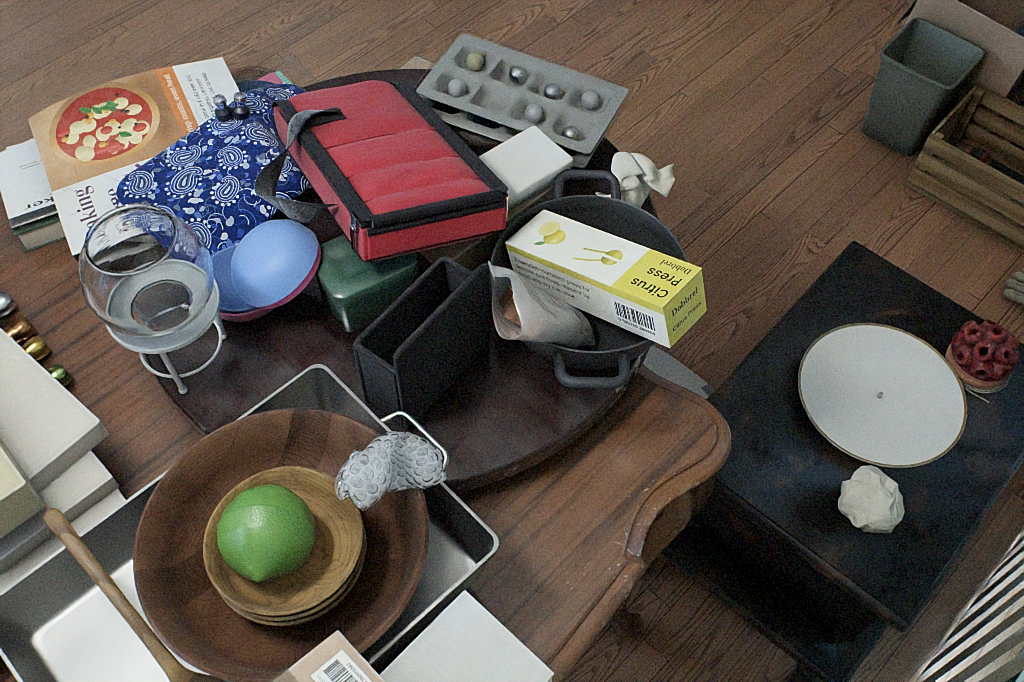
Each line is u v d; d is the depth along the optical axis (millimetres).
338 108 1243
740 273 2246
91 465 1027
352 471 1025
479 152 1336
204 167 1252
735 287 2224
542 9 2749
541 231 1168
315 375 1062
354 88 1294
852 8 2775
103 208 1234
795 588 1570
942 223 2338
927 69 2433
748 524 1543
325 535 975
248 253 1111
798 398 1485
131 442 1147
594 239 1134
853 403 1472
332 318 1182
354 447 1012
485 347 1158
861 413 1463
